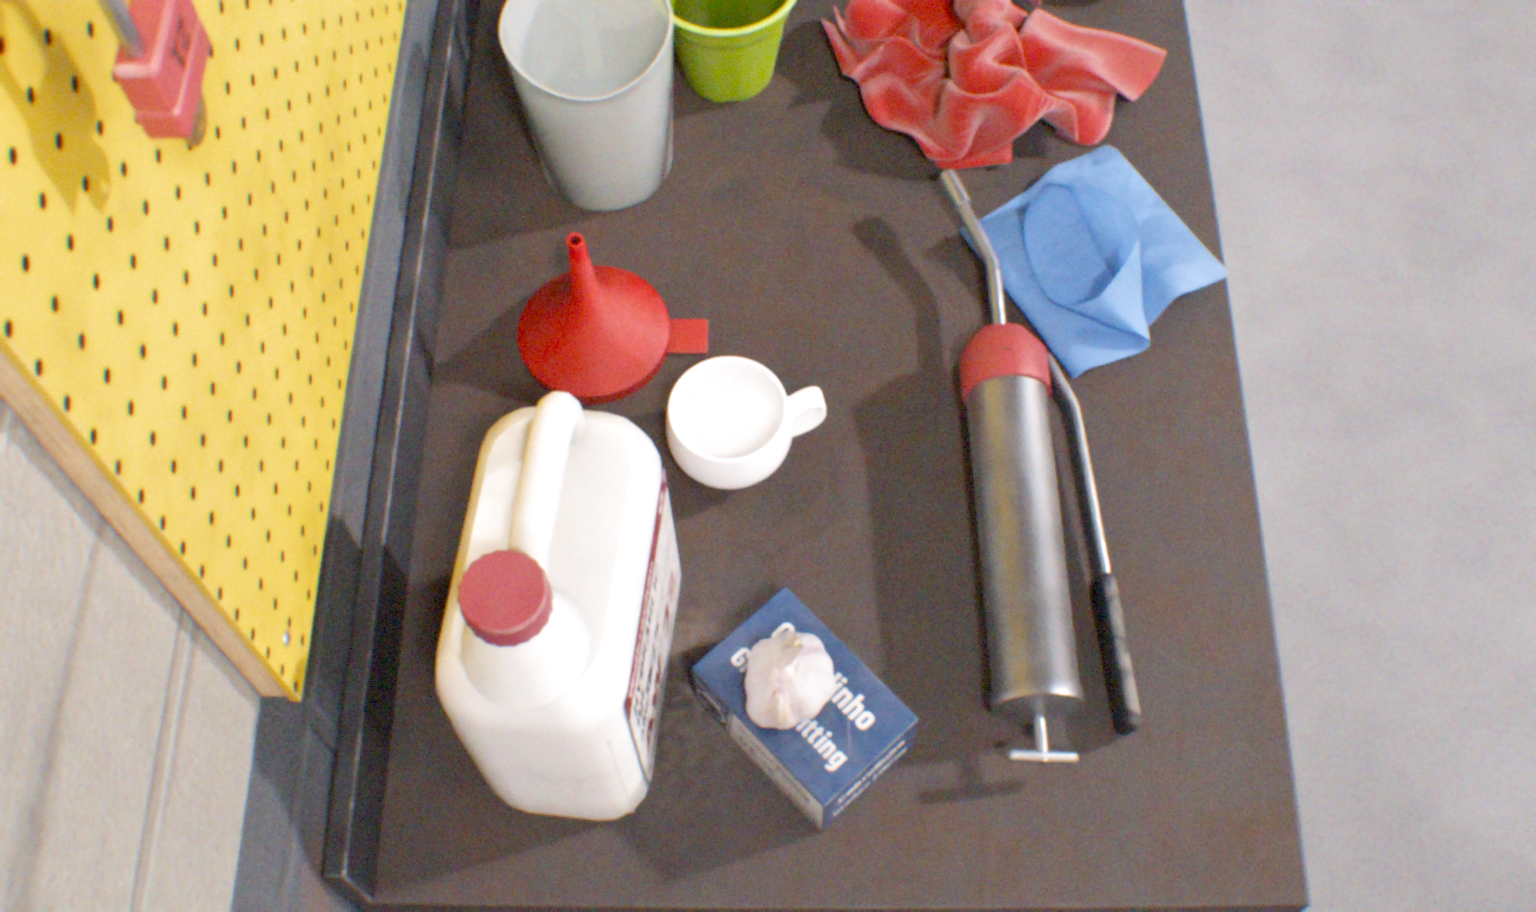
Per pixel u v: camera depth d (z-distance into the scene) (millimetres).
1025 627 1040
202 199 701
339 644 999
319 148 877
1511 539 2085
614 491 909
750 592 1112
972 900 1015
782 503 1143
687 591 1112
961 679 1083
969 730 1066
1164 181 1270
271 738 865
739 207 1259
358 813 980
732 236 1247
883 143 1287
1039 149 1285
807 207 1259
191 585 710
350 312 943
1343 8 2504
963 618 1103
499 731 878
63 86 562
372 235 1076
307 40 852
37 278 544
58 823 606
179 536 677
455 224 1253
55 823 604
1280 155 2371
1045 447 1107
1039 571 1058
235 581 746
